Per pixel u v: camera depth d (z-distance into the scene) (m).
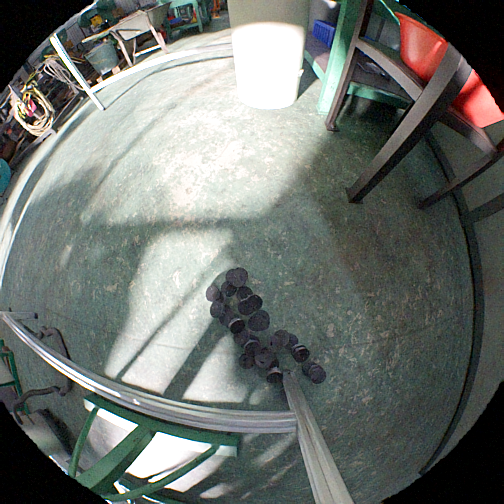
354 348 0.405
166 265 0.503
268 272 0.479
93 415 0.291
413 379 0.344
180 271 0.496
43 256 0.560
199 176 0.576
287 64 0.447
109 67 1.014
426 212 0.488
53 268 0.537
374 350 0.396
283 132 0.609
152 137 0.661
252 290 0.470
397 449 0.251
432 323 0.386
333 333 0.423
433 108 0.142
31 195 0.715
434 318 0.390
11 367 0.344
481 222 0.339
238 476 0.298
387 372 0.369
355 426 0.329
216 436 0.340
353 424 0.332
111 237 0.544
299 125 0.617
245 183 0.555
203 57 0.921
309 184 0.540
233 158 0.586
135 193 0.583
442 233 0.461
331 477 0.077
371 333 0.410
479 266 0.352
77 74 0.473
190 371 0.420
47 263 0.547
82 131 0.801
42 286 0.519
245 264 0.489
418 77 0.156
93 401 0.347
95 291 0.497
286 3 0.208
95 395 0.379
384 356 0.386
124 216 0.561
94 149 0.704
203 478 0.294
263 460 0.320
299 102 0.663
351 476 0.244
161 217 0.546
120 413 0.345
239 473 0.303
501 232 0.230
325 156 0.568
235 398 0.393
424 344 0.372
